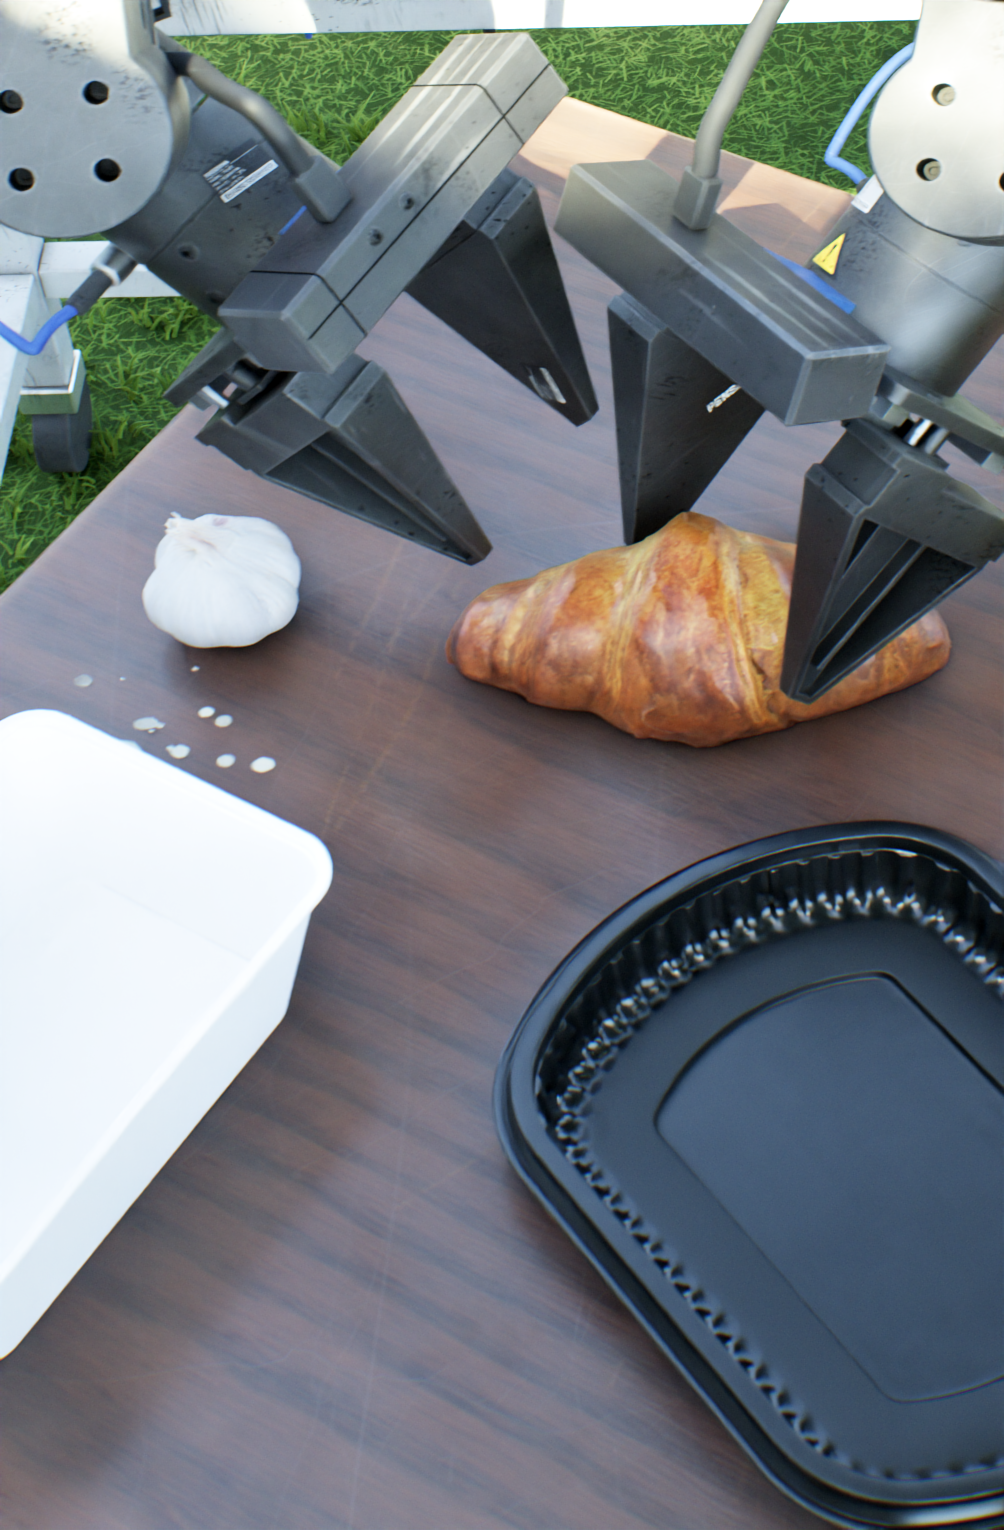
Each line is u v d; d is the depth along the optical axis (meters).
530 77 0.898
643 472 1.005
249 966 0.858
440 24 1.268
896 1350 0.837
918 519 0.915
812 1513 0.786
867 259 0.939
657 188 0.942
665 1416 0.828
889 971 0.918
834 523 0.910
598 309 1.131
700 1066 0.902
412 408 1.101
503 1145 0.864
